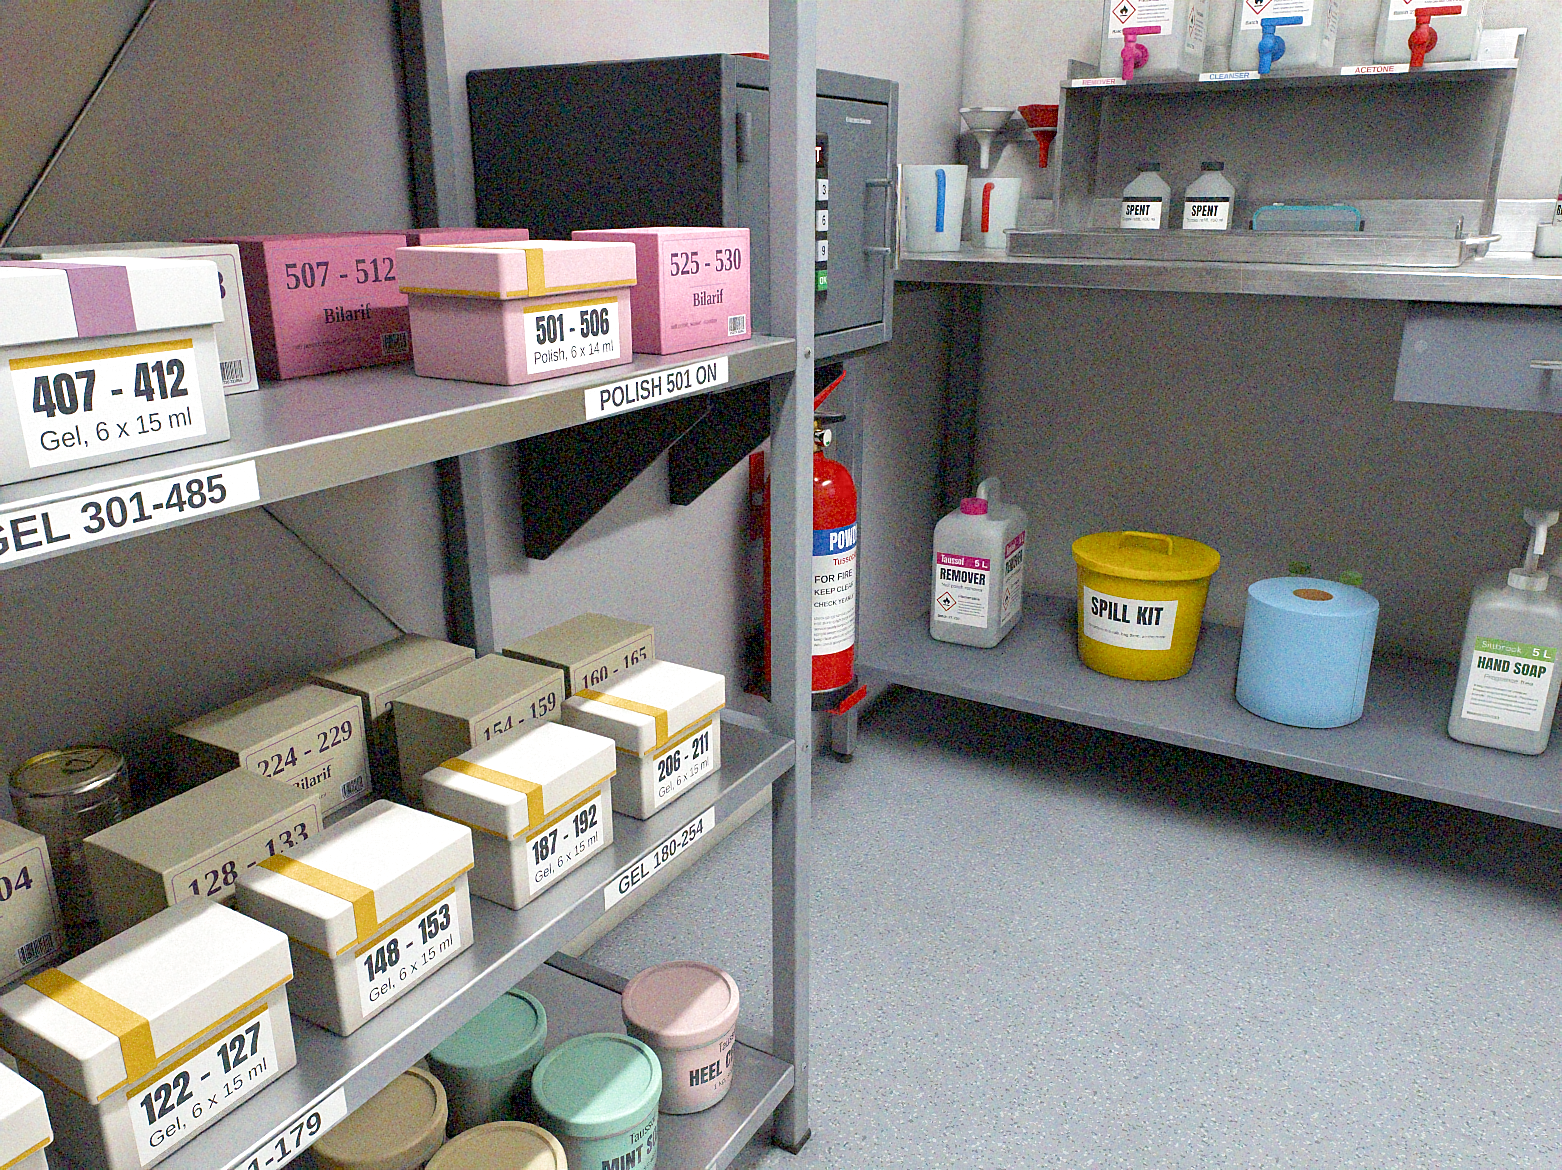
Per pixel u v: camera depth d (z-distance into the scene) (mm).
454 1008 794
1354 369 2111
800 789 1183
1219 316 2200
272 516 1141
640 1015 1199
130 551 1025
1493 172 1739
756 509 1904
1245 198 2125
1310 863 1879
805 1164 1304
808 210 1019
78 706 1008
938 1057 1464
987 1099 1396
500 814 856
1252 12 1842
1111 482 2388
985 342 2442
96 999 647
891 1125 1358
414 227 1232
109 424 565
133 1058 627
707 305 967
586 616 1222
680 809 1028
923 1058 1462
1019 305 2385
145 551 1037
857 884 1827
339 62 1125
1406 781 1717
